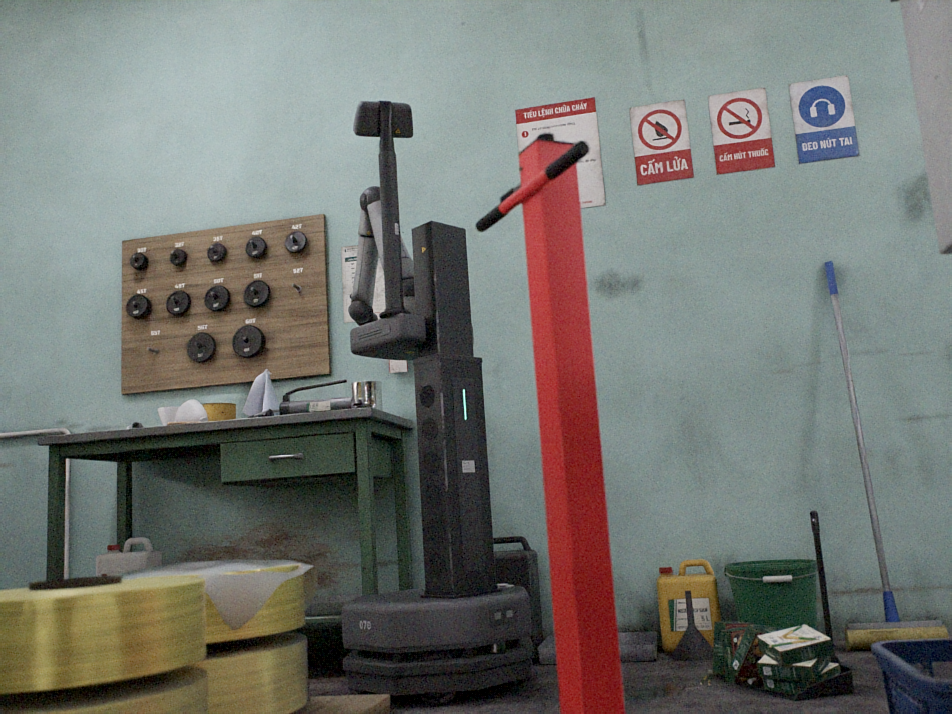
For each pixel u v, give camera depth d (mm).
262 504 3310
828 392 2973
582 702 1168
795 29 3192
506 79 3385
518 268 3257
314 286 3386
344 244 3411
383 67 3497
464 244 2626
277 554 3268
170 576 1497
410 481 3211
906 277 2982
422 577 3147
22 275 3678
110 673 1146
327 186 3464
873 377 2953
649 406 3084
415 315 2487
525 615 2382
